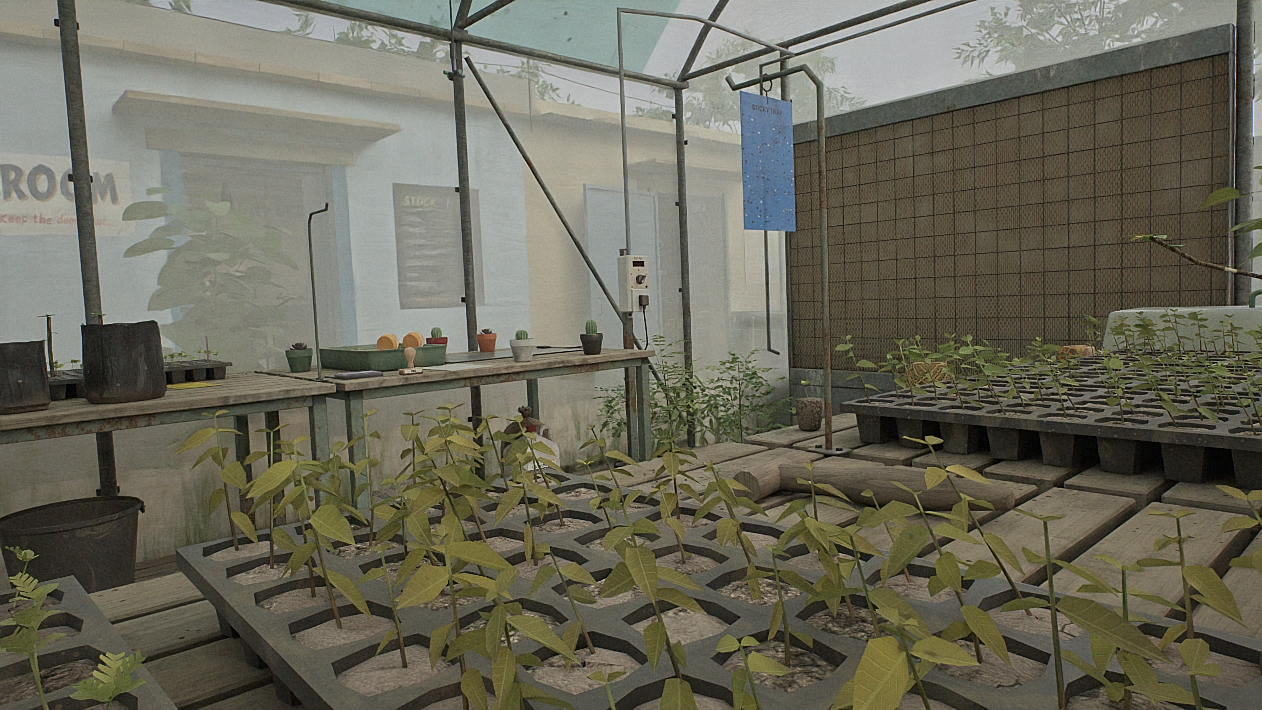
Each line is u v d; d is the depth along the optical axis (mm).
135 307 2398
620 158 3735
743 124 895
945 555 285
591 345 2615
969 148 2862
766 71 3582
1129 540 552
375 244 2912
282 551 448
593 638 323
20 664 318
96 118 2321
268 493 387
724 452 917
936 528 291
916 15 2954
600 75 3646
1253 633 402
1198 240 2370
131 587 541
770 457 879
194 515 2522
